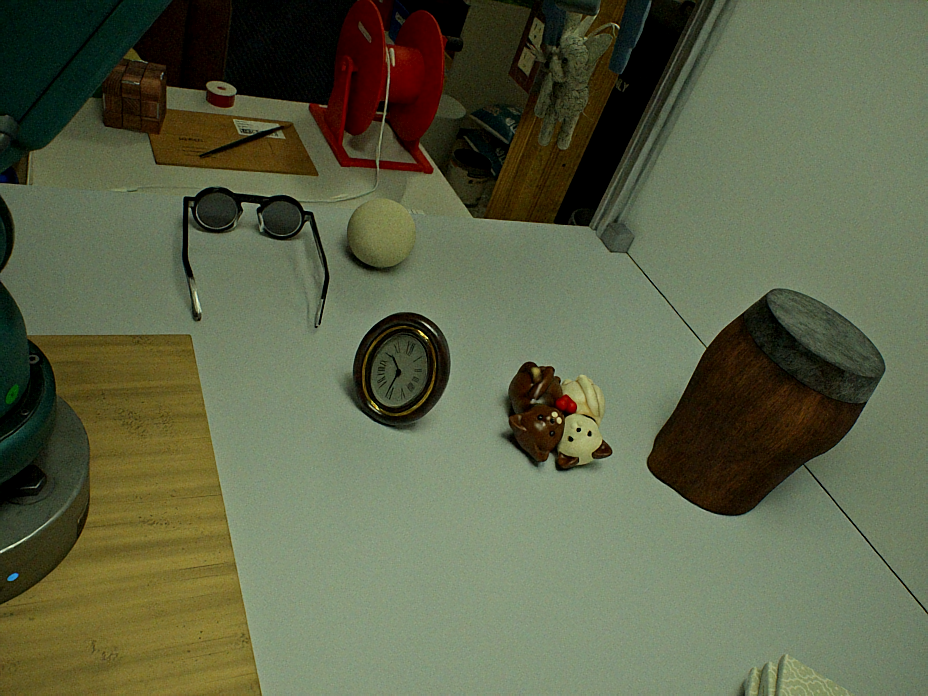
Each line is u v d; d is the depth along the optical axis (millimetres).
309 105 1360
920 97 664
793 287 782
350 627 487
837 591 651
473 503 598
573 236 995
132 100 1094
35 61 284
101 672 403
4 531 396
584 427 645
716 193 871
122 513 475
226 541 484
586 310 867
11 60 279
